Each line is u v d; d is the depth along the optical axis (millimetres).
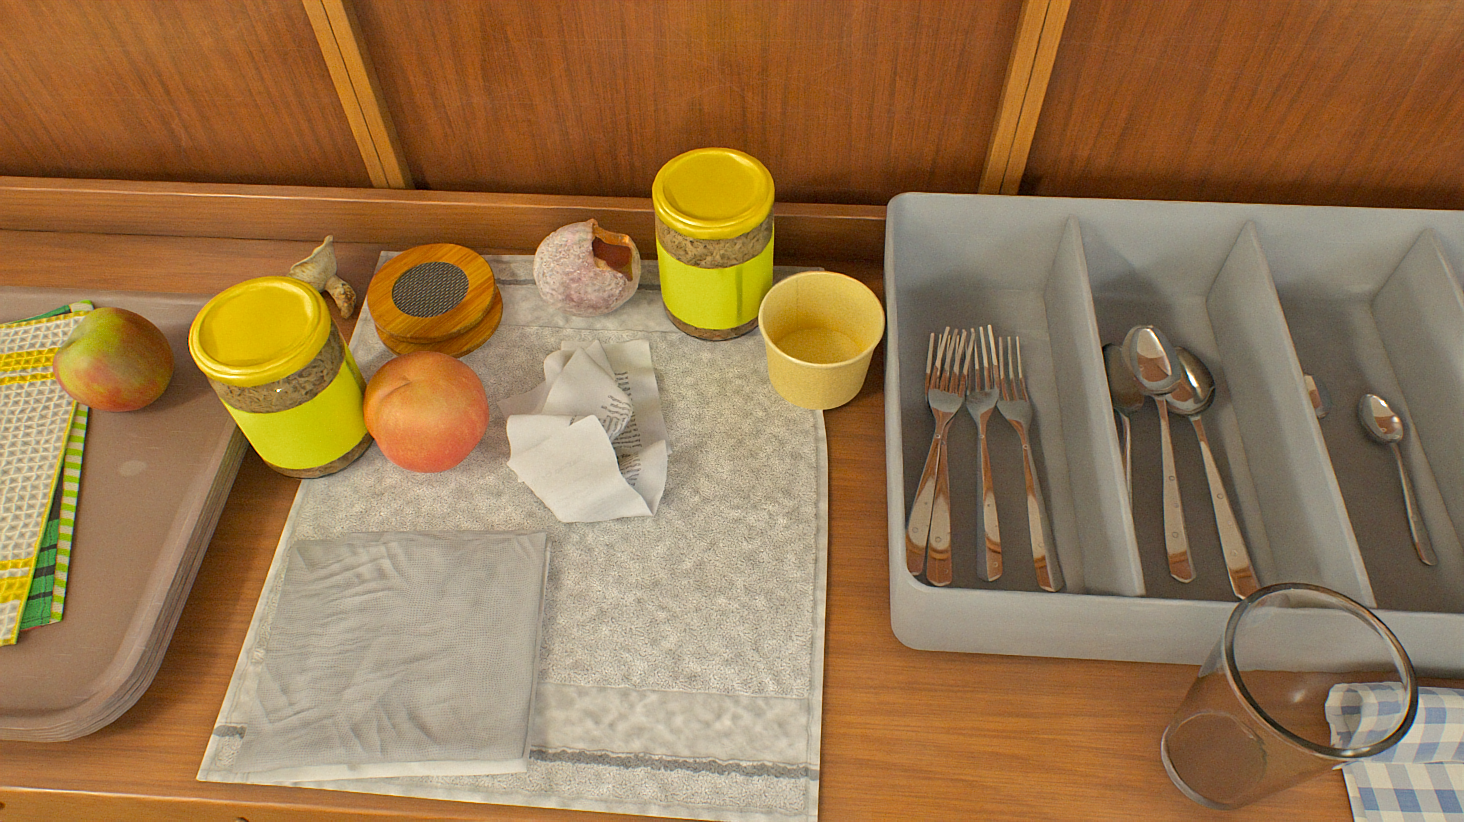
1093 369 696
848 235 848
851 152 824
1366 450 753
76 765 637
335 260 842
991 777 626
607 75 779
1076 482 724
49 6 761
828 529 725
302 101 817
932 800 619
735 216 716
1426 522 718
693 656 668
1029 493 726
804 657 667
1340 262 798
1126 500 631
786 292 777
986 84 765
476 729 629
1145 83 756
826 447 760
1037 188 842
